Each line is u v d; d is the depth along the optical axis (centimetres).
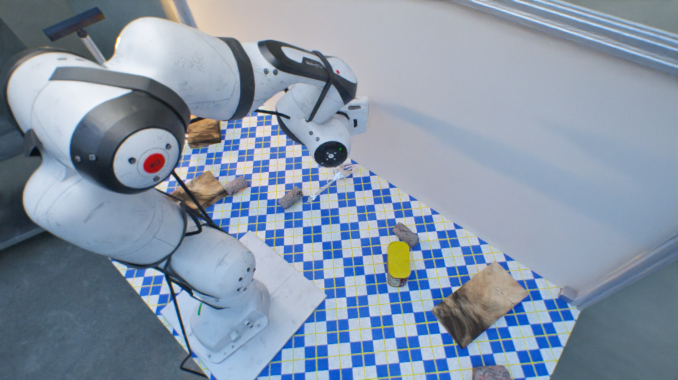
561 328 86.0
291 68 51.5
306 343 86.4
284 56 50.9
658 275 78.4
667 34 44.4
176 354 161.1
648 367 101.9
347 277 95.8
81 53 273.7
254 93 48.1
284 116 66.1
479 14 58.5
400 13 68.5
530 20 51.1
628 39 45.0
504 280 90.6
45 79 33.4
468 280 94.0
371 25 75.3
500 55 60.7
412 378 81.1
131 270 99.6
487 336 85.7
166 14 154.7
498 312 86.0
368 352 84.7
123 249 44.6
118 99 32.4
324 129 69.0
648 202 60.6
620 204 64.4
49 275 186.5
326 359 84.1
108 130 30.8
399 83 81.3
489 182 83.2
